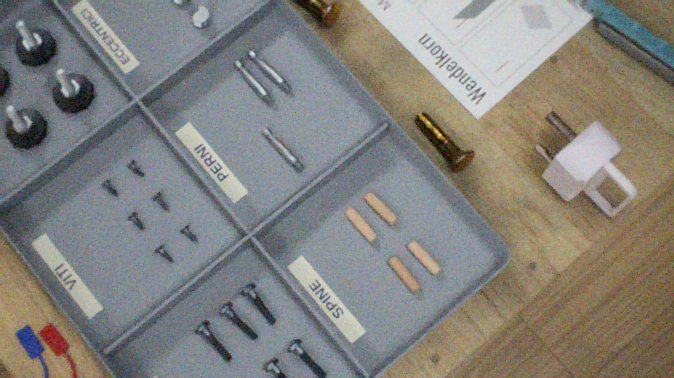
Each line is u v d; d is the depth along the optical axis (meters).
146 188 0.773
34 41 0.787
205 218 0.766
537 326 1.495
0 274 0.757
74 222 0.765
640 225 1.538
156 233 0.763
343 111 0.790
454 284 0.751
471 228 0.759
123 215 0.767
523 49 0.807
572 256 0.760
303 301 0.726
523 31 0.811
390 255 0.757
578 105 0.794
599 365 1.479
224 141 0.783
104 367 0.737
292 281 0.752
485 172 0.779
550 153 0.758
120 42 0.807
